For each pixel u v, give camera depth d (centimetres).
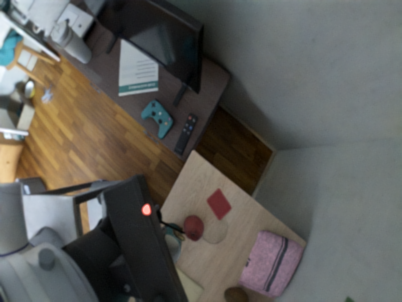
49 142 127.7
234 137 128.8
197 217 49.7
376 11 18.4
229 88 97.7
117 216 10.6
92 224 94.0
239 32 54.6
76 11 73.2
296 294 45.2
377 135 39.1
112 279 11.5
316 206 58.5
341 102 44.1
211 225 53.3
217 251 52.9
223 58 75.7
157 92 77.1
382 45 21.7
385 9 16.5
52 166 126.8
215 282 52.5
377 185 34.5
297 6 32.4
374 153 39.6
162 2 33.6
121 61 77.6
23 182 105.4
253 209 53.5
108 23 63.0
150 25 43.7
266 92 74.2
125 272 10.9
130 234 10.6
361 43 26.0
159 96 77.0
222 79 77.5
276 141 111.6
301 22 35.1
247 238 53.2
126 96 76.9
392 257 21.7
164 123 73.9
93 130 128.3
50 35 78.4
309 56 41.6
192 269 52.6
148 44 57.5
